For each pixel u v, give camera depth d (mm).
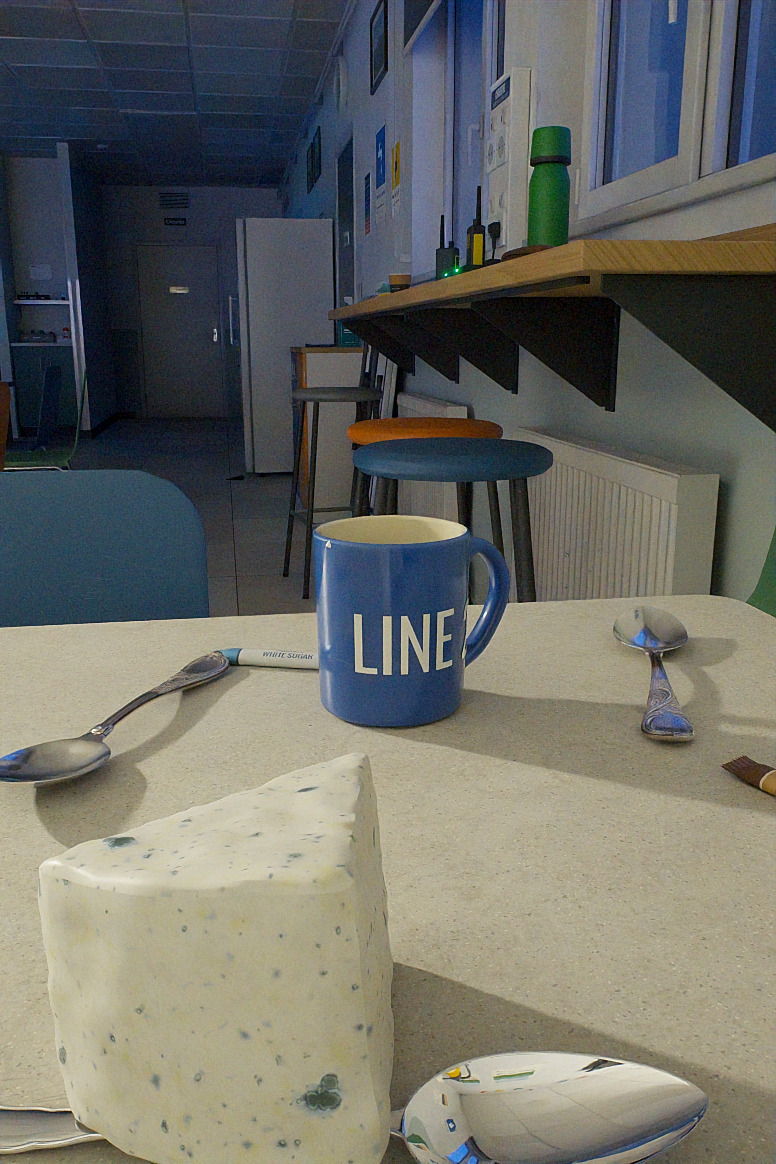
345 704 491
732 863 363
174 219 11391
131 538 894
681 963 305
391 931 322
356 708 488
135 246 11390
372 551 462
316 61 6264
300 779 276
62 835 385
